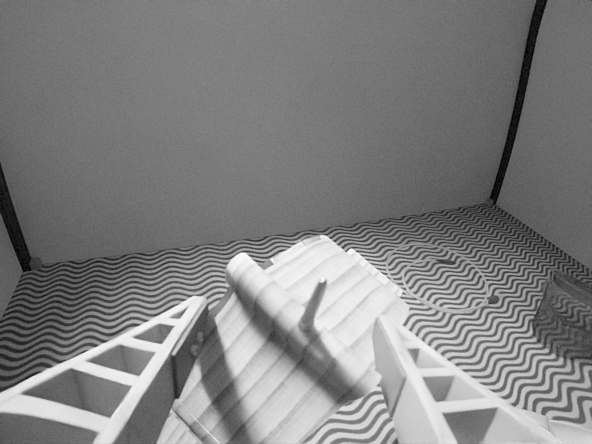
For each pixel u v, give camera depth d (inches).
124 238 23.22
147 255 24.10
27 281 19.38
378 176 29.35
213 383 3.78
